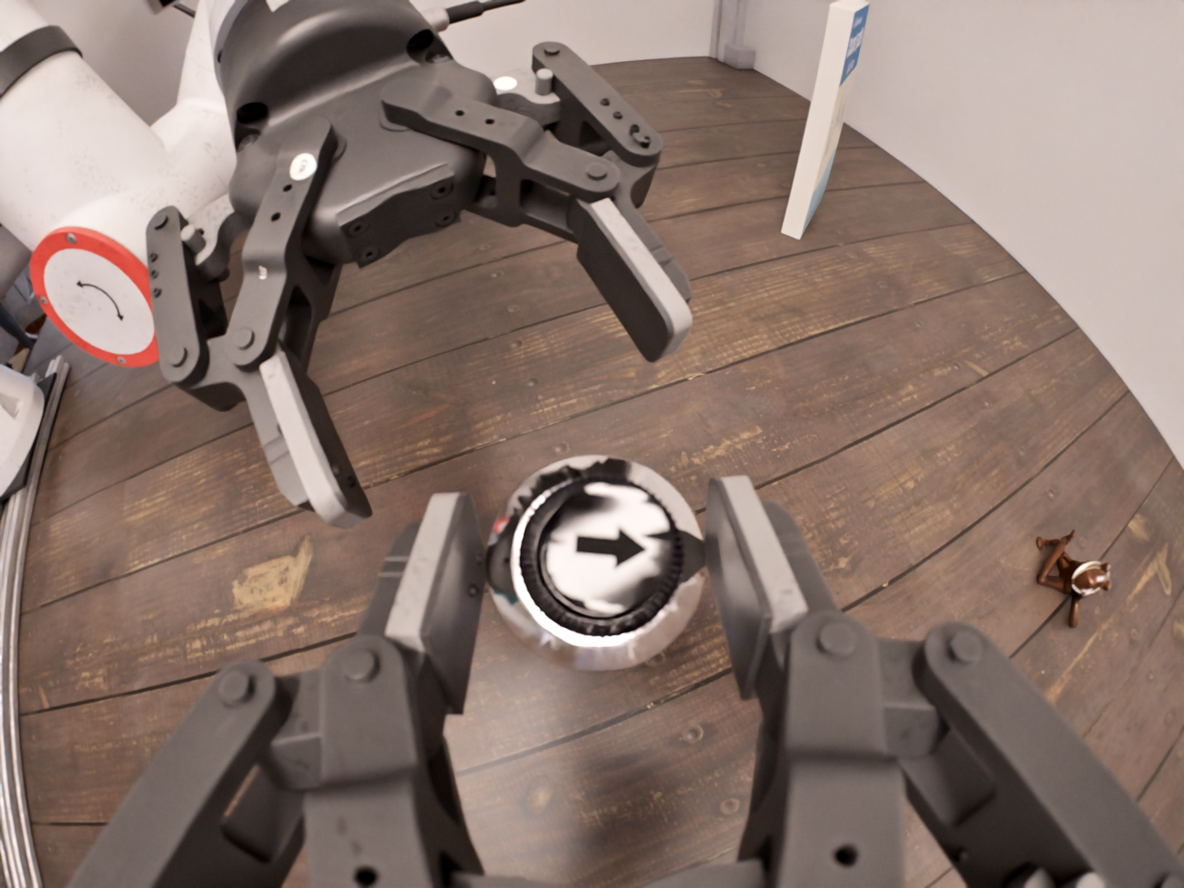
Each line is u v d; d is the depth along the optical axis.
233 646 0.241
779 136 0.543
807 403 0.325
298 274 0.109
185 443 0.319
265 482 0.301
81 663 0.221
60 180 0.109
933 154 0.476
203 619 0.249
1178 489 0.269
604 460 0.112
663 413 0.322
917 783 0.056
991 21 0.308
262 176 0.111
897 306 0.377
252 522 0.285
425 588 0.075
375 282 0.402
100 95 0.113
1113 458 0.292
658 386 0.334
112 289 0.140
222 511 0.289
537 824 0.199
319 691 0.062
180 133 0.158
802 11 0.540
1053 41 0.258
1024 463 0.294
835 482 0.293
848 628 0.061
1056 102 0.294
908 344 0.354
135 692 0.218
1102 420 0.312
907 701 0.055
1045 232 0.377
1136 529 0.256
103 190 0.125
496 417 0.324
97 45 0.328
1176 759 0.154
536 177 0.121
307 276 0.115
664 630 0.100
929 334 0.360
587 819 0.201
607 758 0.217
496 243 0.422
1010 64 0.319
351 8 0.100
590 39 0.653
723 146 0.521
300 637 0.247
